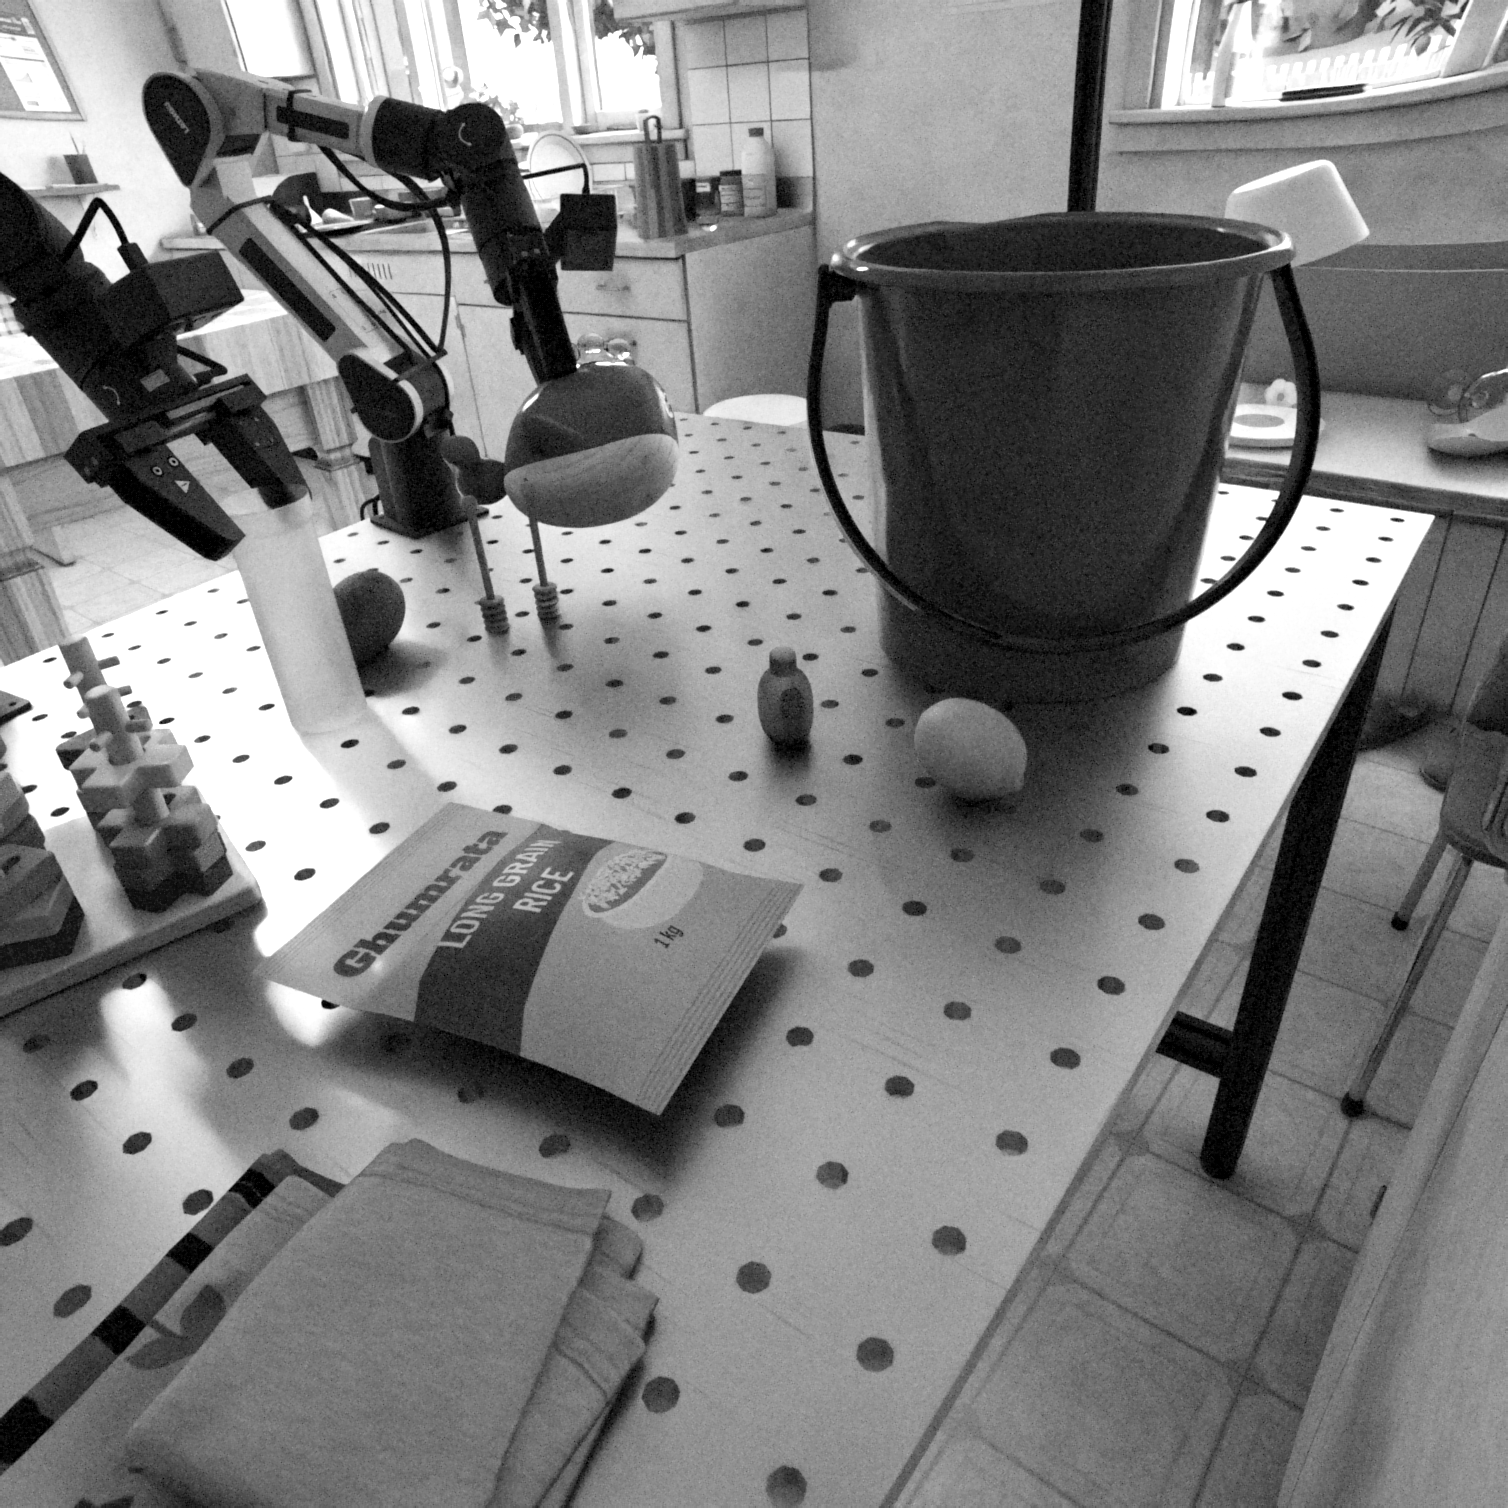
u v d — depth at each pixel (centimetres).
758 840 60.6
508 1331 35.2
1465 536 210.3
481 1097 47.7
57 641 210.7
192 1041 50.3
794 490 110.3
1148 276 54.0
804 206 314.8
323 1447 31.2
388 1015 47.7
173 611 95.3
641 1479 32.9
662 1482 32.8
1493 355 164.0
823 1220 40.2
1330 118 226.2
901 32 274.8
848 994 49.9
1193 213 252.3
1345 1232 131.1
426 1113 45.8
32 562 203.2
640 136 336.2
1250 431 158.7
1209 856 56.4
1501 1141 35.6
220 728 76.2
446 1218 38.8
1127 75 245.8
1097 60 87.7
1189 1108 149.0
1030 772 64.2
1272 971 120.4
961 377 60.6
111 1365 34.7
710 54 310.9
